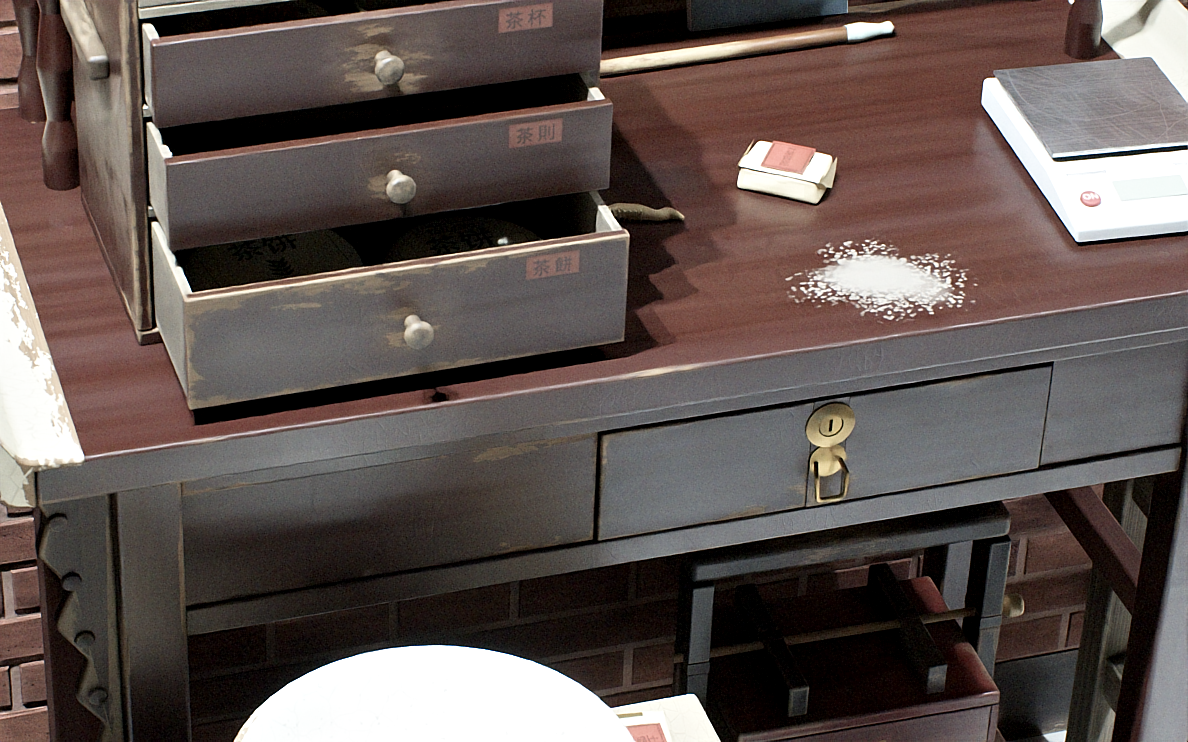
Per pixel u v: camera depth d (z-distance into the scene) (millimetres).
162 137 1947
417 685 2040
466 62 1974
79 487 1955
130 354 2038
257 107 1943
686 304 2109
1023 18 2454
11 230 2153
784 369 2074
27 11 2222
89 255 2131
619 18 2442
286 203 1957
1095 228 2181
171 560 2034
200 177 1927
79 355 2035
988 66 2390
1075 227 2180
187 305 1926
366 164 1960
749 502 2166
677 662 2457
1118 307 2132
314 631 2673
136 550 2021
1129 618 2815
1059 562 2893
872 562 2827
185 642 2074
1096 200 2195
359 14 1938
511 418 2027
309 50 1934
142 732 2102
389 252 2083
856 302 2118
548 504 2118
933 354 2105
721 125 2303
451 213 2152
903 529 2438
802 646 2506
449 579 2122
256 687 2686
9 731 2632
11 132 2259
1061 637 2950
